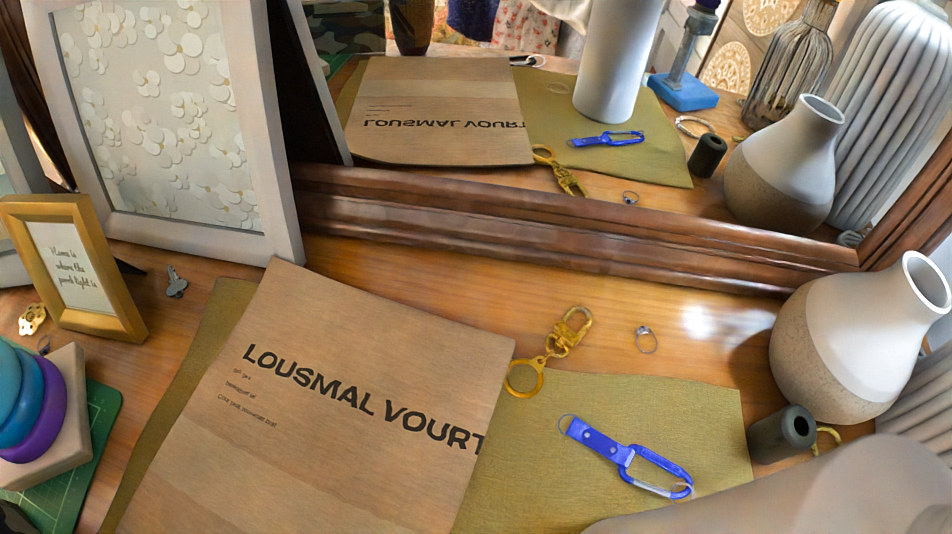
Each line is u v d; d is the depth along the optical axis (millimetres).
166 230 354
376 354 315
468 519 253
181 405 281
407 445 277
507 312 348
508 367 311
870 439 79
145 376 294
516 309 350
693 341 337
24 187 272
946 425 203
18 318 309
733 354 330
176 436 264
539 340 334
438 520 249
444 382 305
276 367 304
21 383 210
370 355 314
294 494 251
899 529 57
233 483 251
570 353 329
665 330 343
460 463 271
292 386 297
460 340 324
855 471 73
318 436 276
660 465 269
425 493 259
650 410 299
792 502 77
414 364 312
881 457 74
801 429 254
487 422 287
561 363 323
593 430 285
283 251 342
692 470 272
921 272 219
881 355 221
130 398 282
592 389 308
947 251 388
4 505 189
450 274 368
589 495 263
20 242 253
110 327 300
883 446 77
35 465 215
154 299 337
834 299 257
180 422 271
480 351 318
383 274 365
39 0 216
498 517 254
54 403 231
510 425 292
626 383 311
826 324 254
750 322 349
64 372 262
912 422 238
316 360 310
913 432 234
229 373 298
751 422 294
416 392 300
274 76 266
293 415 284
